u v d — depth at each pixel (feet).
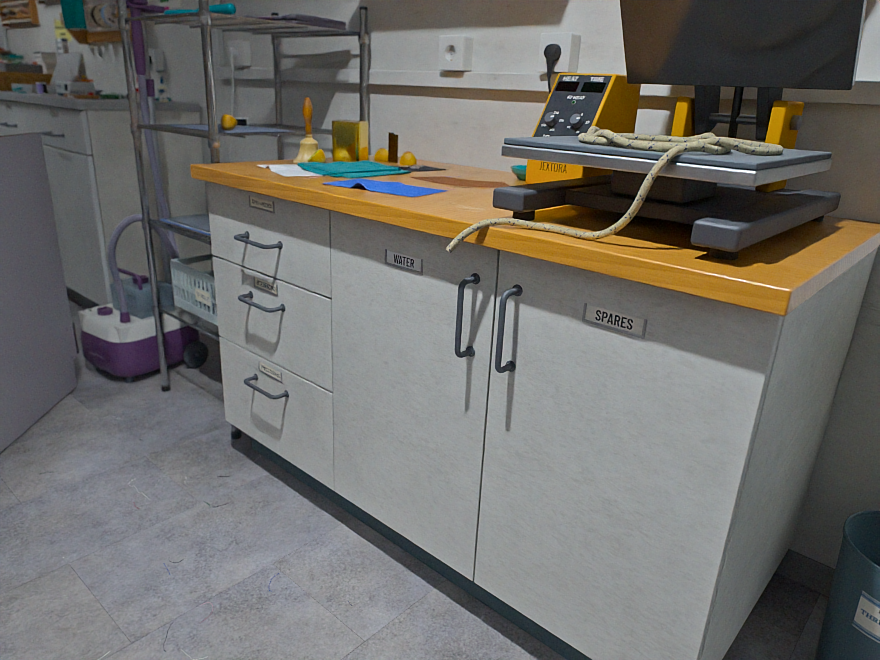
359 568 4.609
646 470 2.999
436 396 3.848
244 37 7.633
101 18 9.229
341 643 3.978
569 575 3.469
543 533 3.525
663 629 3.142
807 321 2.843
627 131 4.313
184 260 6.772
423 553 4.660
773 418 2.850
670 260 2.657
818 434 4.099
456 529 4.008
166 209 7.148
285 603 4.264
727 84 3.644
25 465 5.624
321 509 5.232
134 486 5.403
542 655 3.963
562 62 4.834
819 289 2.684
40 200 6.269
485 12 5.347
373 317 4.071
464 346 3.598
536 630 4.060
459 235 3.185
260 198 4.608
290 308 4.677
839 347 3.776
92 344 7.165
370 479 4.502
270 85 7.512
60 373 6.721
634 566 3.171
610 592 3.309
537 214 3.556
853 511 4.332
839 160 3.922
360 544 4.852
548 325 3.181
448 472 3.934
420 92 6.016
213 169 4.755
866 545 3.925
